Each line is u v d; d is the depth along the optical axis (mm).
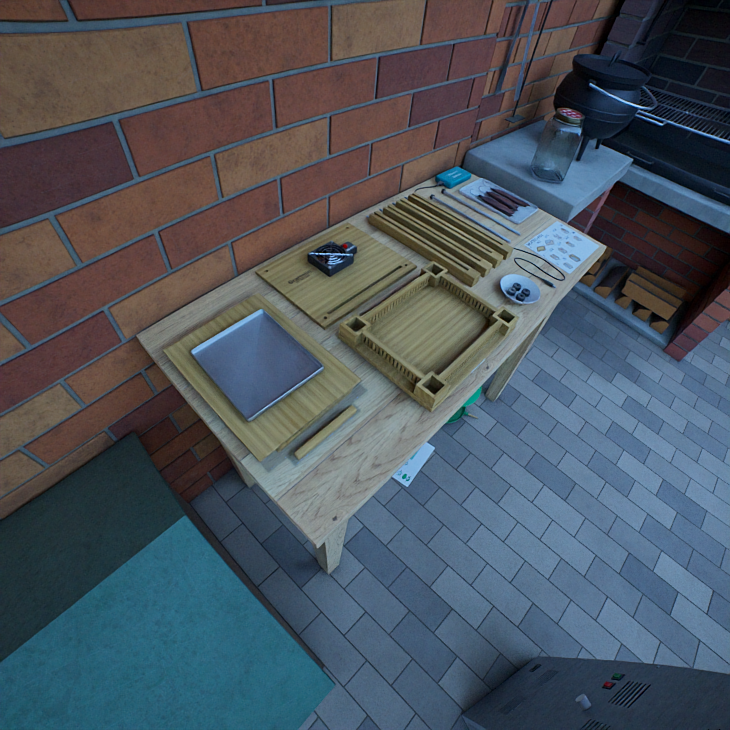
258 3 599
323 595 1295
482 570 1379
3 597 612
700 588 1376
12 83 460
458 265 991
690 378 2006
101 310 738
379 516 1475
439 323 875
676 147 1933
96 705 542
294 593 1290
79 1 461
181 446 1196
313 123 835
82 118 526
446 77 1056
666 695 647
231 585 660
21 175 514
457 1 899
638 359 2055
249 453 691
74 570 615
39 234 572
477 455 1654
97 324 742
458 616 1283
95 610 566
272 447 676
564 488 1589
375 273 977
